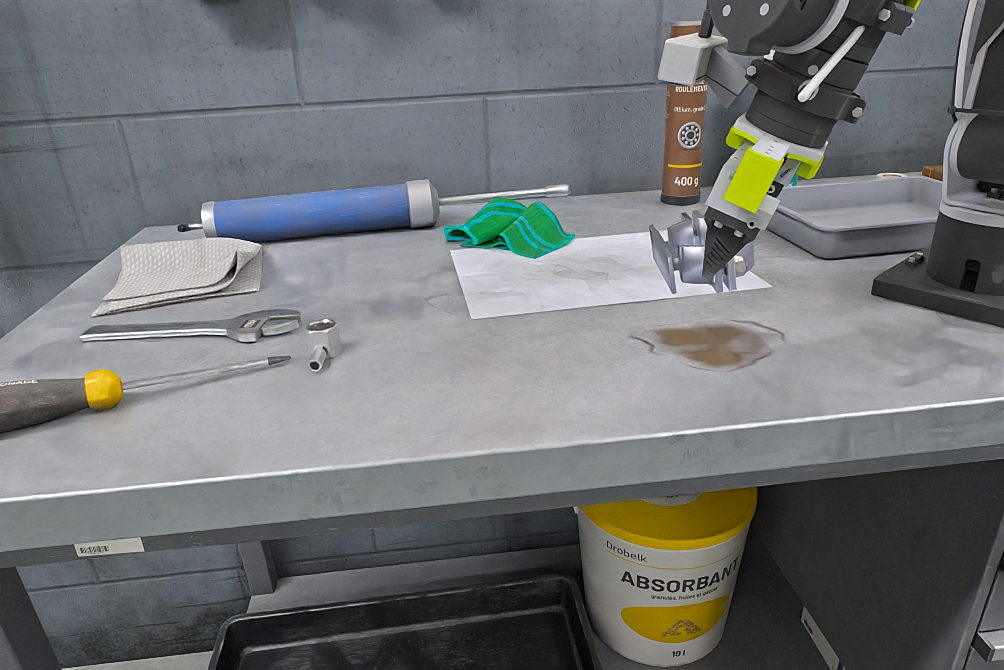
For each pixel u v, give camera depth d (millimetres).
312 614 1117
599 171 1037
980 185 628
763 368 527
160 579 1260
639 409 481
